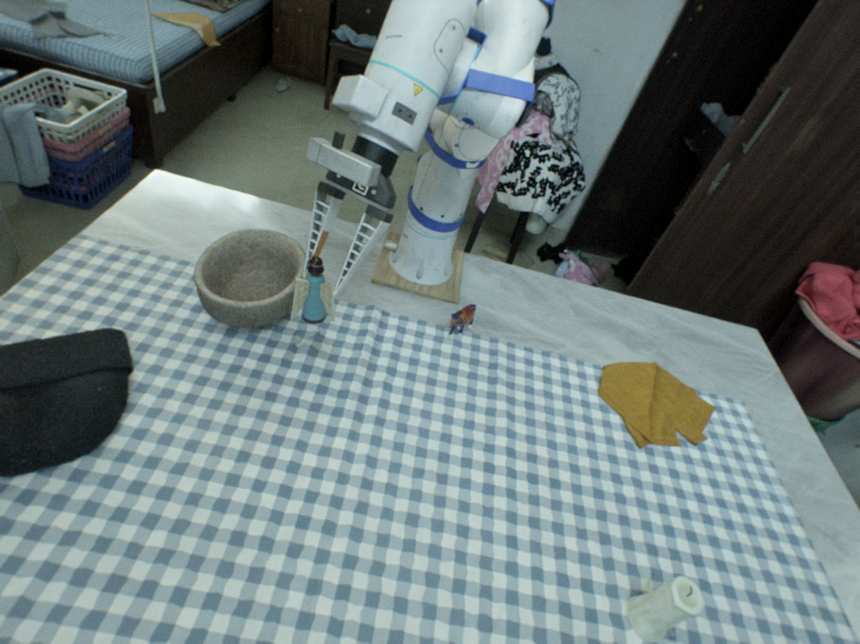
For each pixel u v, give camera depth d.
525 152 2.121
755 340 1.340
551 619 0.707
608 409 1.027
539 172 2.114
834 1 1.250
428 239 1.095
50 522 0.650
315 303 0.709
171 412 0.797
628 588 0.766
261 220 1.212
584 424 0.982
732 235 1.701
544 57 2.141
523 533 0.789
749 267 1.786
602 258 2.873
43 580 0.605
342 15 3.377
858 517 0.979
